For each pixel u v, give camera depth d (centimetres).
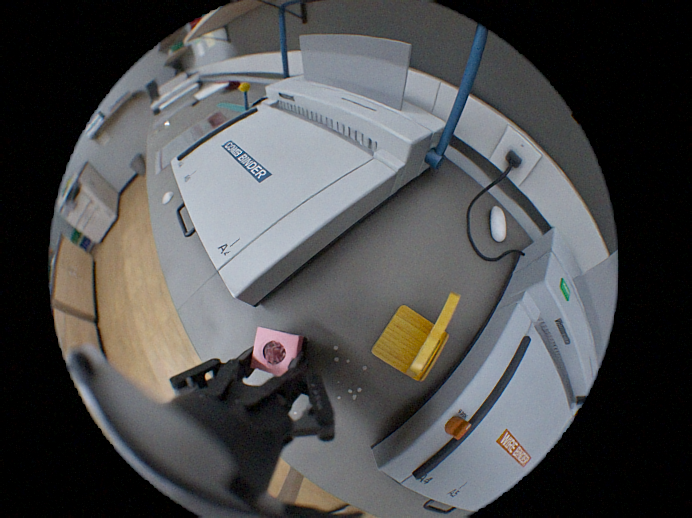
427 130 22.8
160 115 74.5
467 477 10.0
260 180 25.4
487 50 9.5
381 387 22.5
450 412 14.5
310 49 22.7
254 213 23.4
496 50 8.0
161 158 44.7
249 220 23.1
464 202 32.4
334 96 27.3
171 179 39.2
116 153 128.4
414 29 14.8
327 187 24.5
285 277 25.4
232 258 21.6
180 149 44.5
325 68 25.9
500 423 12.6
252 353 18.7
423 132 22.6
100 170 116.9
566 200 15.3
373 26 18.7
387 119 23.7
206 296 27.6
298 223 22.6
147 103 116.6
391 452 14.4
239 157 27.9
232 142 30.1
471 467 10.7
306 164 26.2
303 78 33.2
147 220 151.2
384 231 30.4
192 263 29.7
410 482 11.3
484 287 26.5
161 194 37.4
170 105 72.3
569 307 12.6
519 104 14.0
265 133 30.2
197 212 24.3
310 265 28.8
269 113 33.6
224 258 21.4
